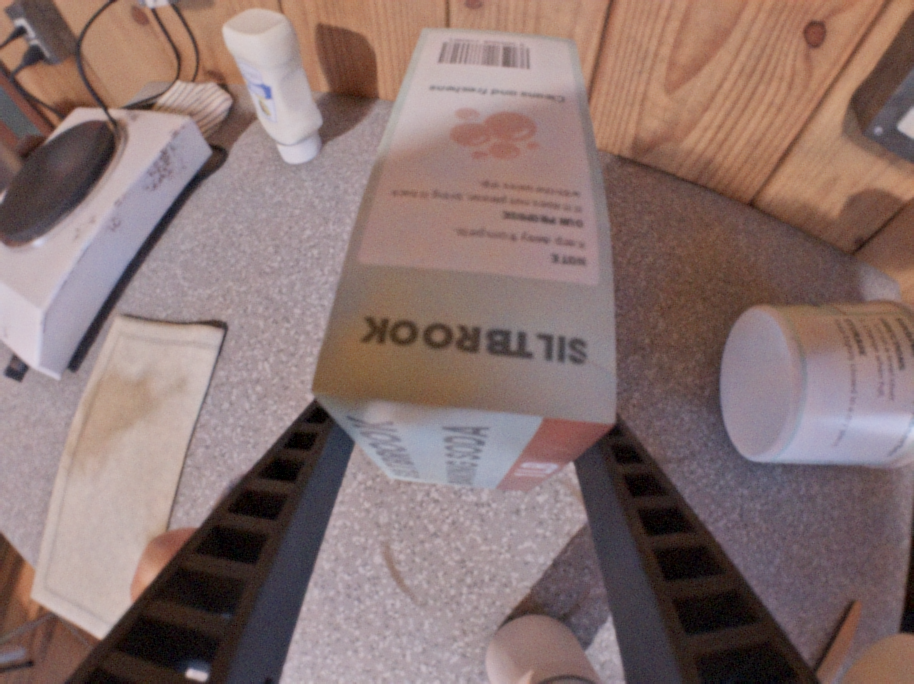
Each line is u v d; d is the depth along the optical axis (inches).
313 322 12.49
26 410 11.48
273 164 15.33
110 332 12.41
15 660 33.26
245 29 10.20
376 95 16.74
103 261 11.93
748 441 9.21
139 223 12.94
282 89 11.79
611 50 11.44
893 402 6.80
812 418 7.37
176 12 14.30
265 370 11.93
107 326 12.73
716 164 13.41
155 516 10.09
